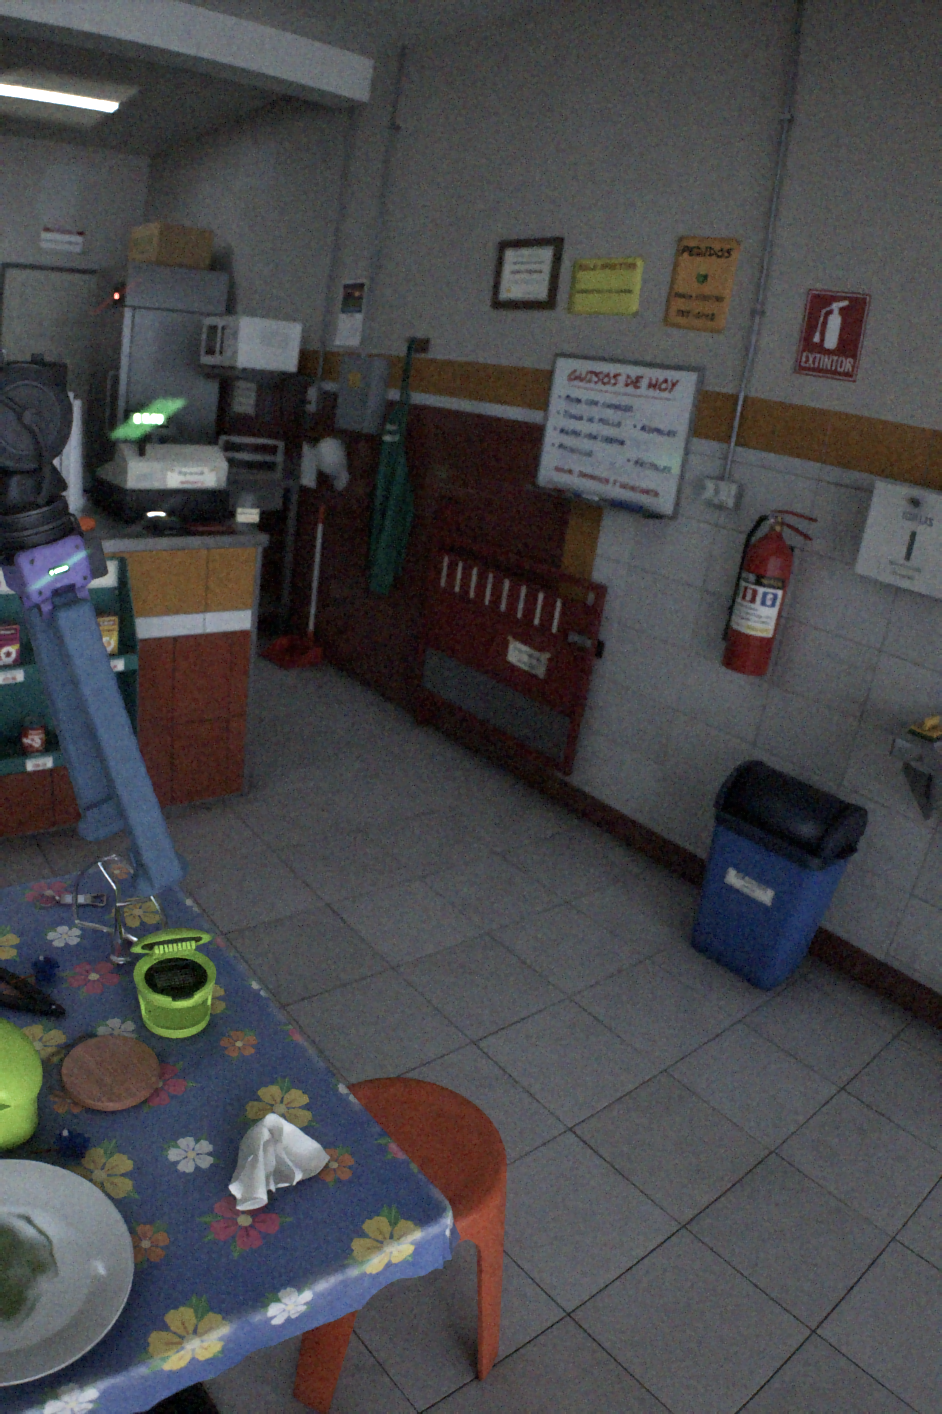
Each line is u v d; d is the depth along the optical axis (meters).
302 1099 0.829
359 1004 2.060
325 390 4.177
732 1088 1.907
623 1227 1.510
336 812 2.969
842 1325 1.297
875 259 2.048
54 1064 0.811
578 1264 1.422
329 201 3.980
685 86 2.384
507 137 3.011
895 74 1.875
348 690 4.107
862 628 2.249
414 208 3.490
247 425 4.852
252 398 4.768
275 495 4.381
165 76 3.916
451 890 2.602
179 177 5.347
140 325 4.592
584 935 2.459
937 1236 1.487
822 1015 2.194
